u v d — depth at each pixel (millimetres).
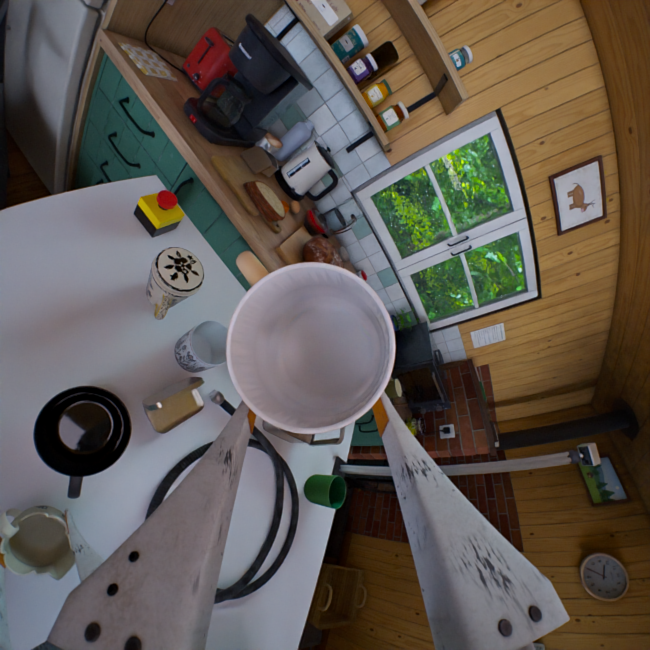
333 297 161
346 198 1005
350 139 832
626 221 561
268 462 444
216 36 440
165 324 365
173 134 464
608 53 282
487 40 445
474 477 1443
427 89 624
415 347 1095
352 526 1672
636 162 407
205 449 335
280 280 105
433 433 1128
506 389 1407
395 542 1385
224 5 430
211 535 55
